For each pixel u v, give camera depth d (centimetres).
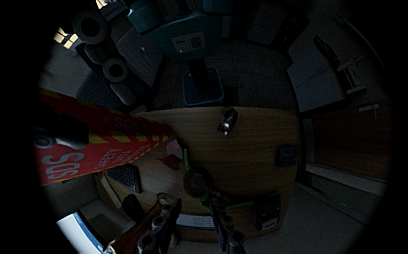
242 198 21.9
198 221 19.6
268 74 110.2
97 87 13.9
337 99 34.1
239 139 24.2
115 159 11.2
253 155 23.7
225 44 118.3
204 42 29.8
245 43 120.4
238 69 109.8
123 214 18.0
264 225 15.8
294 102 105.2
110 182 20.5
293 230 14.3
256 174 22.9
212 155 23.6
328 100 45.7
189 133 24.3
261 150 23.8
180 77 107.5
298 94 93.2
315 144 74.9
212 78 80.7
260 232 18.9
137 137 11.0
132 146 12.4
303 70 71.3
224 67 109.9
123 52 32.8
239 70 109.6
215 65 110.2
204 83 72.3
